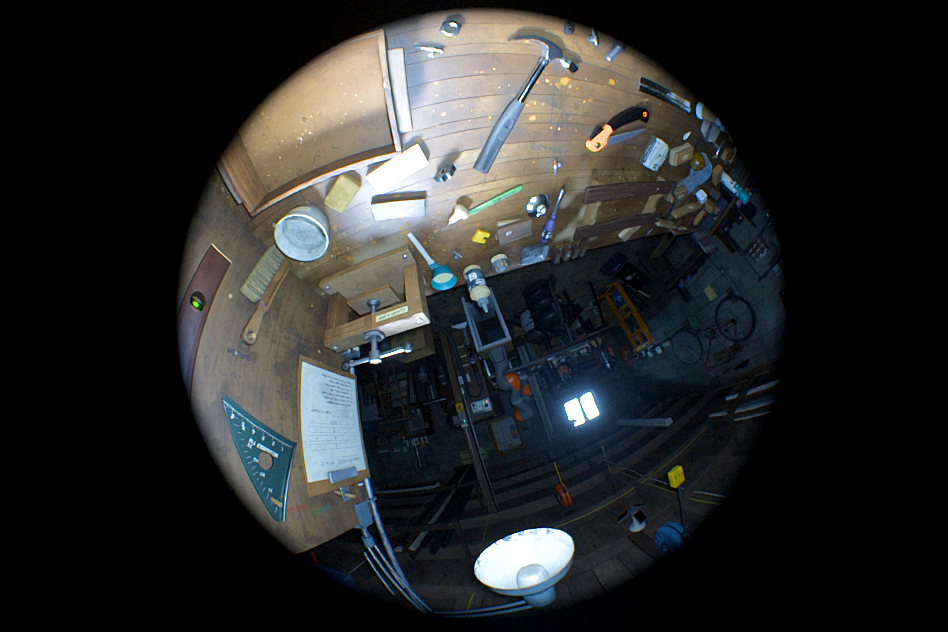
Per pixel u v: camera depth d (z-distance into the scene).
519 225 0.521
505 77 0.214
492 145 0.320
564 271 2.521
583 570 0.537
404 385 3.857
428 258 0.555
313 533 0.170
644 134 0.328
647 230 0.736
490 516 1.622
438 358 3.954
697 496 0.574
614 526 0.861
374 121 0.226
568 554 0.166
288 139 0.174
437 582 0.677
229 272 0.210
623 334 4.155
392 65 0.128
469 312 2.410
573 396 4.073
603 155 0.392
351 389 0.507
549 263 2.271
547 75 0.213
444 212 0.453
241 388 0.197
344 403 0.453
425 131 0.279
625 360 3.972
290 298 0.396
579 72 0.201
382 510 2.068
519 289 2.585
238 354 0.211
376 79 0.162
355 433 0.444
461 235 0.531
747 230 0.964
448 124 0.279
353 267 0.483
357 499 0.349
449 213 0.460
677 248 2.189
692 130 0.277
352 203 0.349
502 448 3.716
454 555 1.032
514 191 0.445
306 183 0.215
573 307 2.892
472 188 0.417
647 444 1.752
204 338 0.137
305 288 0.464
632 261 2.846
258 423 0.188
